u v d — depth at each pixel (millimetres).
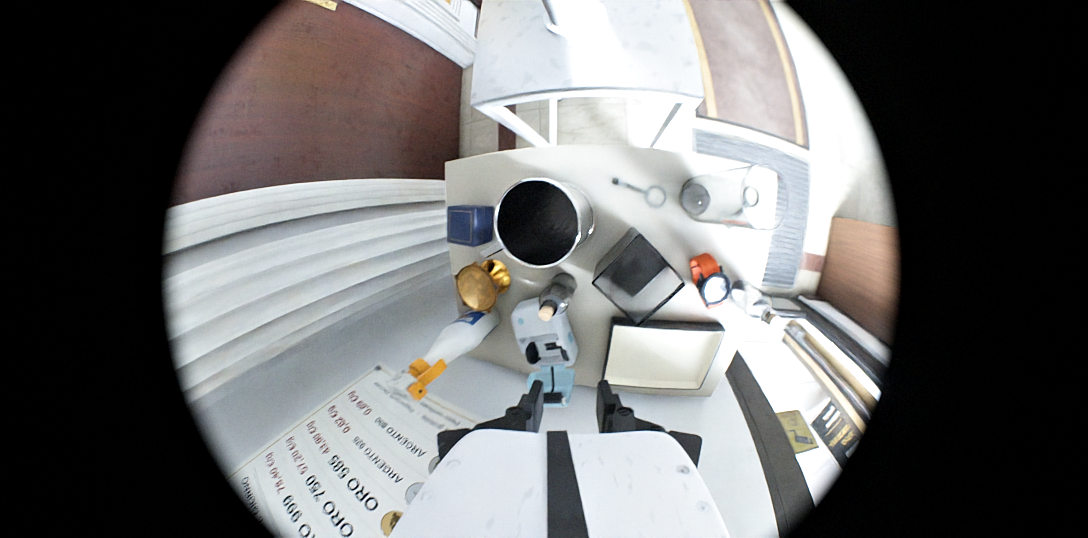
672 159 218
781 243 642
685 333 269
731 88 521
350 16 256
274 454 102
